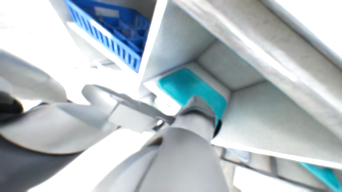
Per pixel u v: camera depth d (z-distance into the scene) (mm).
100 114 146
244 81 628
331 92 106
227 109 541
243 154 545
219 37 79
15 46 633
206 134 68
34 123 83
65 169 458
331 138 190
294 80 72
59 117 93
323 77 102
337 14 63
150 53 223
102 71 693
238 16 104
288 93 80
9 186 68
